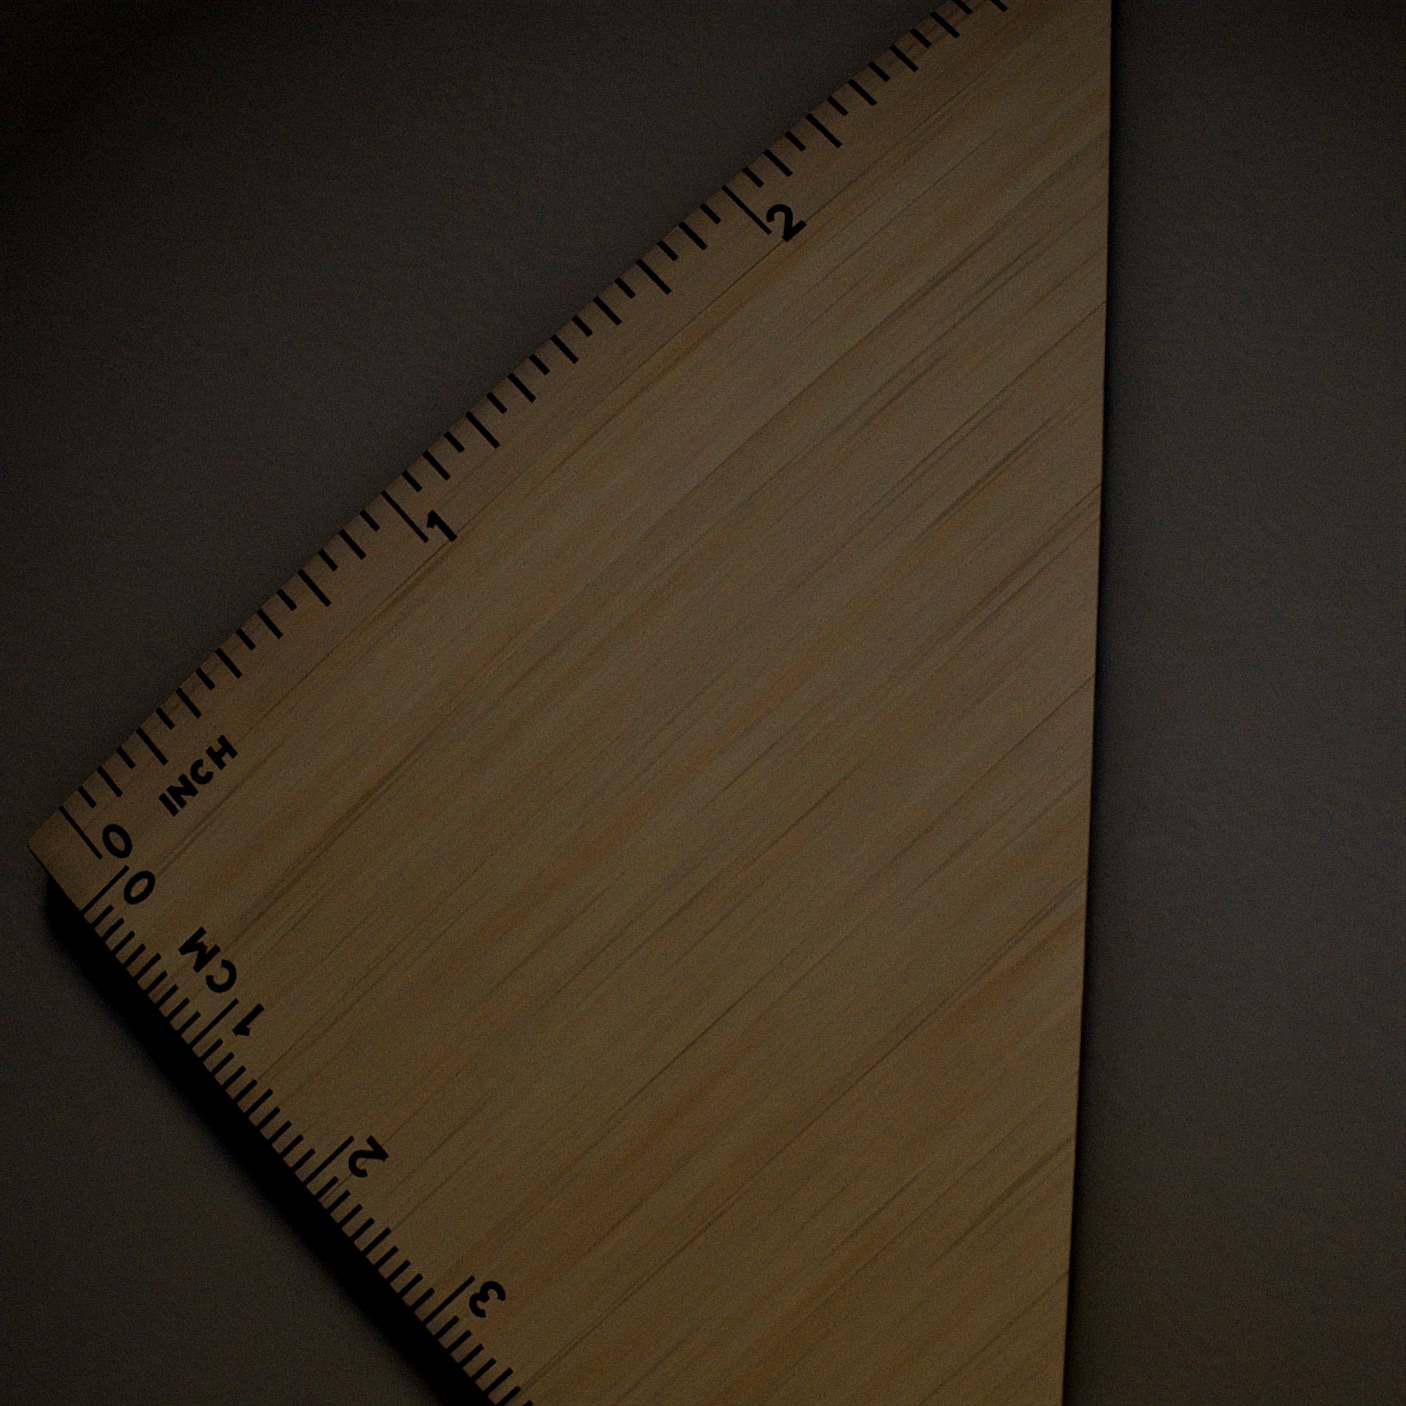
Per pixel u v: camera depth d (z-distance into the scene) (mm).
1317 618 126
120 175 132
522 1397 125
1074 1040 123
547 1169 125
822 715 125
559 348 126
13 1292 130
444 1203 125
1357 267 127
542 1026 125
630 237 130
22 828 131
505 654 126
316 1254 129
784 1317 124
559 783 126
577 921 125
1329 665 126
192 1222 130
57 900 131
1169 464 127
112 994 130
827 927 124
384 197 131
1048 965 124
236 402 131
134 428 131
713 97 130
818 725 125
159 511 131
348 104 131
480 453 127
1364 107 127
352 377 130
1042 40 125
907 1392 123
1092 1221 126
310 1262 129
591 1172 125
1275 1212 126
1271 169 127
